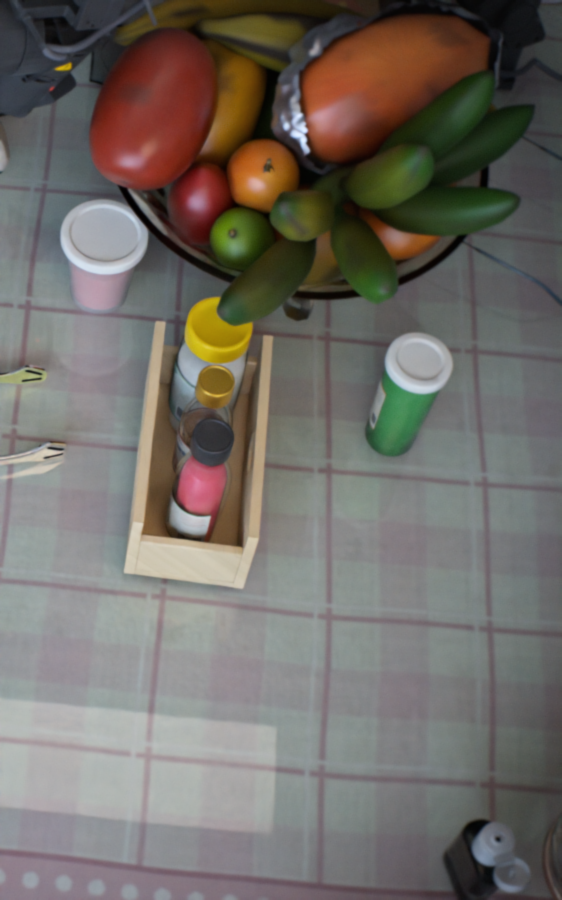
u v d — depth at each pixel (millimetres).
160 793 1104
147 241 1241
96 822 1093
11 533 1202
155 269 1324
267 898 1068
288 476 1229
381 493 1223
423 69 1146
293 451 1240
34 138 1392
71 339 1288
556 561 1196
